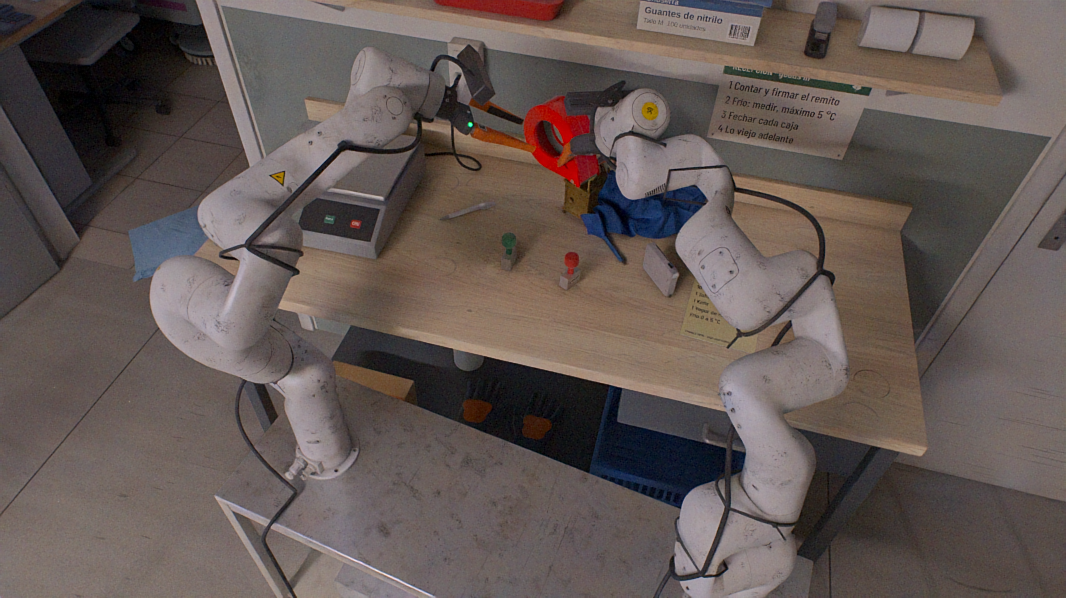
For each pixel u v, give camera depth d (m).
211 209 0.926
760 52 1.273
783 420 0.853
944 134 1.488
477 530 1.337
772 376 0.864
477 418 2.120
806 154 1.601
